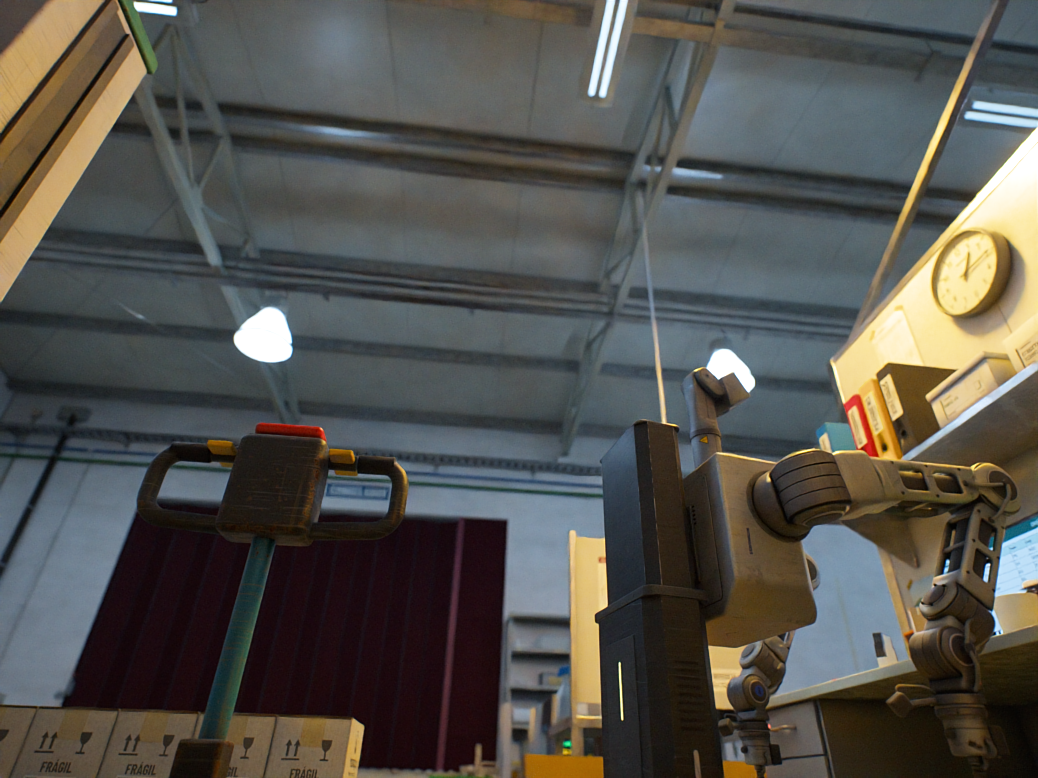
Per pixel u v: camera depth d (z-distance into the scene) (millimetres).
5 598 6260
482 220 5745
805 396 7571
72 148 1414
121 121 5065
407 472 7438
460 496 7414
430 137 5006
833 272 6171
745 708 1301
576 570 2890
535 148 5089
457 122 4970
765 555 1024
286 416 7150
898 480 1026
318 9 4149
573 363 7107
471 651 6529
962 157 5084
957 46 4200
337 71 4583
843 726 1705
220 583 6665
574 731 2510
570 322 6685
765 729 1270
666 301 5383
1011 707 1786
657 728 894
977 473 1079
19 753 1263
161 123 3997
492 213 5689
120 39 1553
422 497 7351
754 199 5515
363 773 4083
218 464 7272
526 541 7213
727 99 4665
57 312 6610
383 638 6582
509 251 6001
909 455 1958
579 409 6797
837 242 5907
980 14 3993
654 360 7115
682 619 975
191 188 4463
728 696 1333
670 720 891
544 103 4767
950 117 2381
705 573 1066
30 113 1263
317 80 4662
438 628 6655
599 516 7487
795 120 4815
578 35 4242
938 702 880
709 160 5228
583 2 4030
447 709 6199
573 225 5780
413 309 6557
